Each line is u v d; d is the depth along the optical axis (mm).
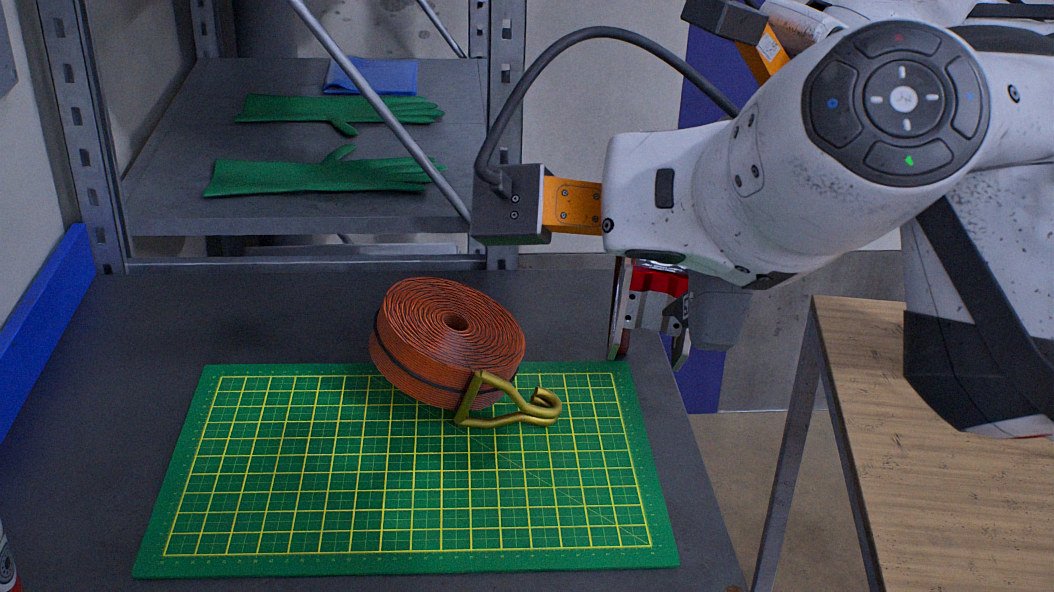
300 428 987
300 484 919
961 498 1061
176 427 987
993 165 434
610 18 1991
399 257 1284
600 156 2141
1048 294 420
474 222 573
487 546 860
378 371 1073
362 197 1324
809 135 401
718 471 2334
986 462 1113
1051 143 424
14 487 906
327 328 1146
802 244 457
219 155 1426
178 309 1170
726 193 490
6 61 1023
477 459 957
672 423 1017
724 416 2512
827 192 407
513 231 564
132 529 867
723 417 2508
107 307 1169
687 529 889
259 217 1266
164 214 1266
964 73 393
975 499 1061
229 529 867
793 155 411
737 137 459
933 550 995
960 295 437
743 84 2082
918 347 458
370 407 1020
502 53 1135
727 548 870
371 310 1182
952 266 441
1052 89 429
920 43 395
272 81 1695
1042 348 417
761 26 692
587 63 2035
